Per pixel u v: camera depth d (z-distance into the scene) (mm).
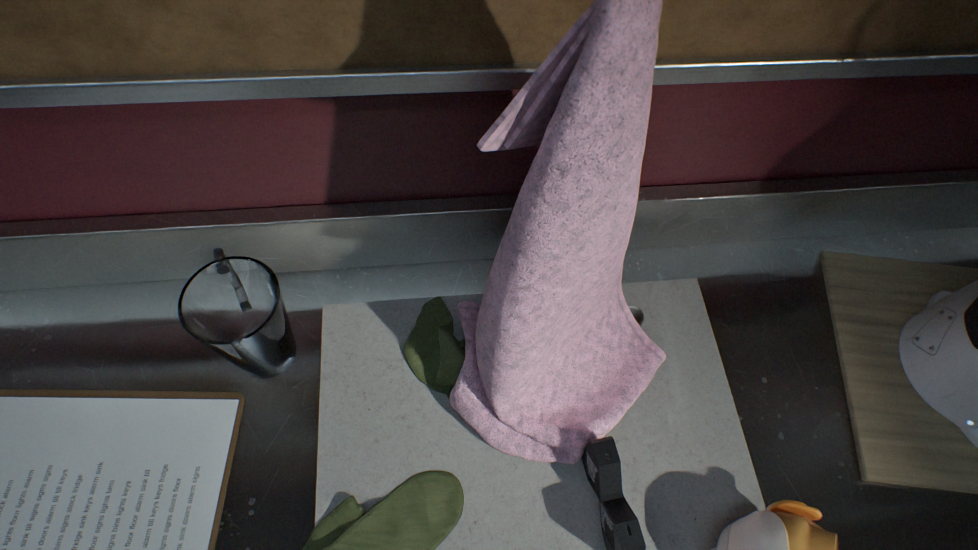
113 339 651
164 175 572
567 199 398
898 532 604
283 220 620
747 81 520
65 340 647
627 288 717
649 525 590
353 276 706
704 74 506
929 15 489
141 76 452
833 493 619
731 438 637
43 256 622
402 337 669
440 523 575
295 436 614
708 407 651
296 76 463
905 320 711
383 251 687
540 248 434
